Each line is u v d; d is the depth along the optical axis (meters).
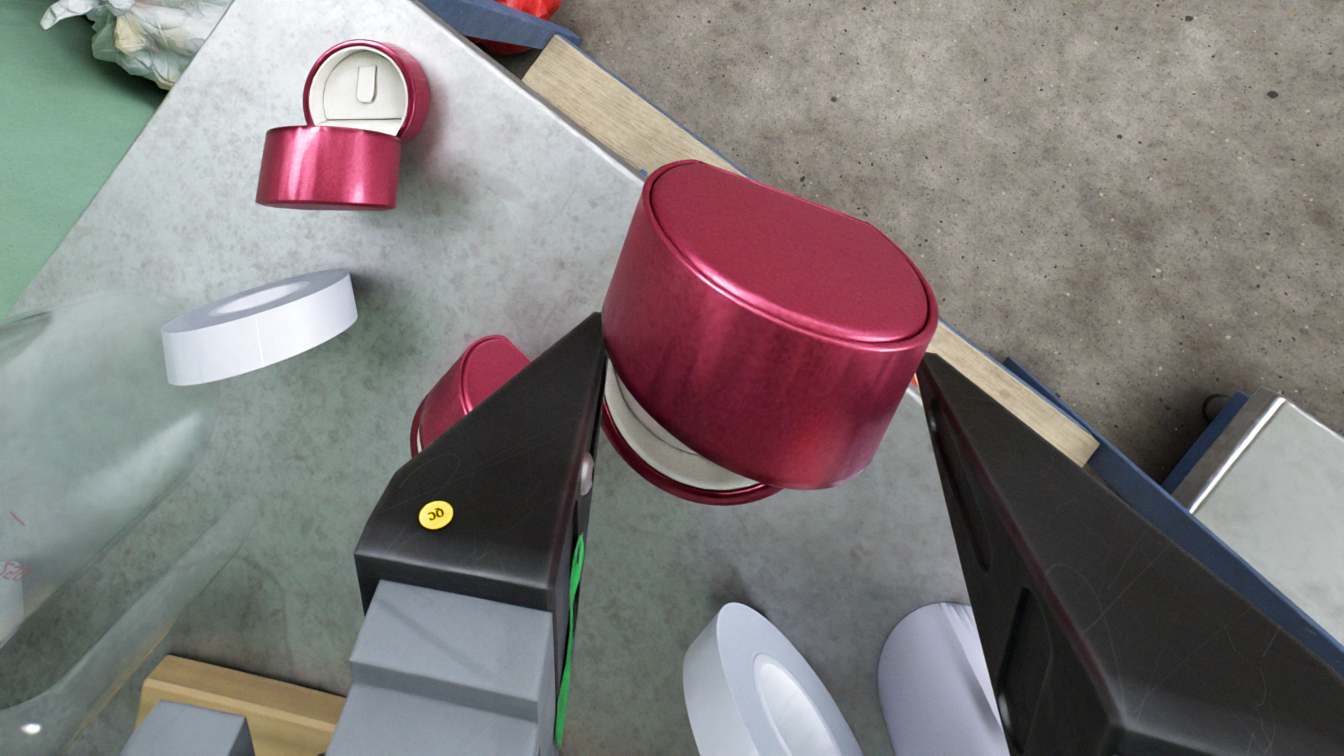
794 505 0.283
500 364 0.267
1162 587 0.088
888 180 0.990
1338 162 0.904
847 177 1.000
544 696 0.083
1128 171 0.940
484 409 0.114
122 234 0.345
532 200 0.311
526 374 0.124
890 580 0.275
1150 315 0.924
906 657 0.261
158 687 0.309
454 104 0.321
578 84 0.862
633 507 0.294
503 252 0.312
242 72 0.341
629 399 0.166
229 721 0.090
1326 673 0.081
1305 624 0.521
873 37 1.009
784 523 0.283
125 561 0.331
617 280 0.128
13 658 0.337
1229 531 0.810
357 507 0.314
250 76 0.340
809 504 0.282
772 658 0.263
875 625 0.275
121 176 0.348
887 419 0.112
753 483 0.152
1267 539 0.804
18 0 1.158
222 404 0.329
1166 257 0.925
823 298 0.109
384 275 0.321
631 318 0.120
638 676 0.289
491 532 0.091
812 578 0.280
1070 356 0.935
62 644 0.333
